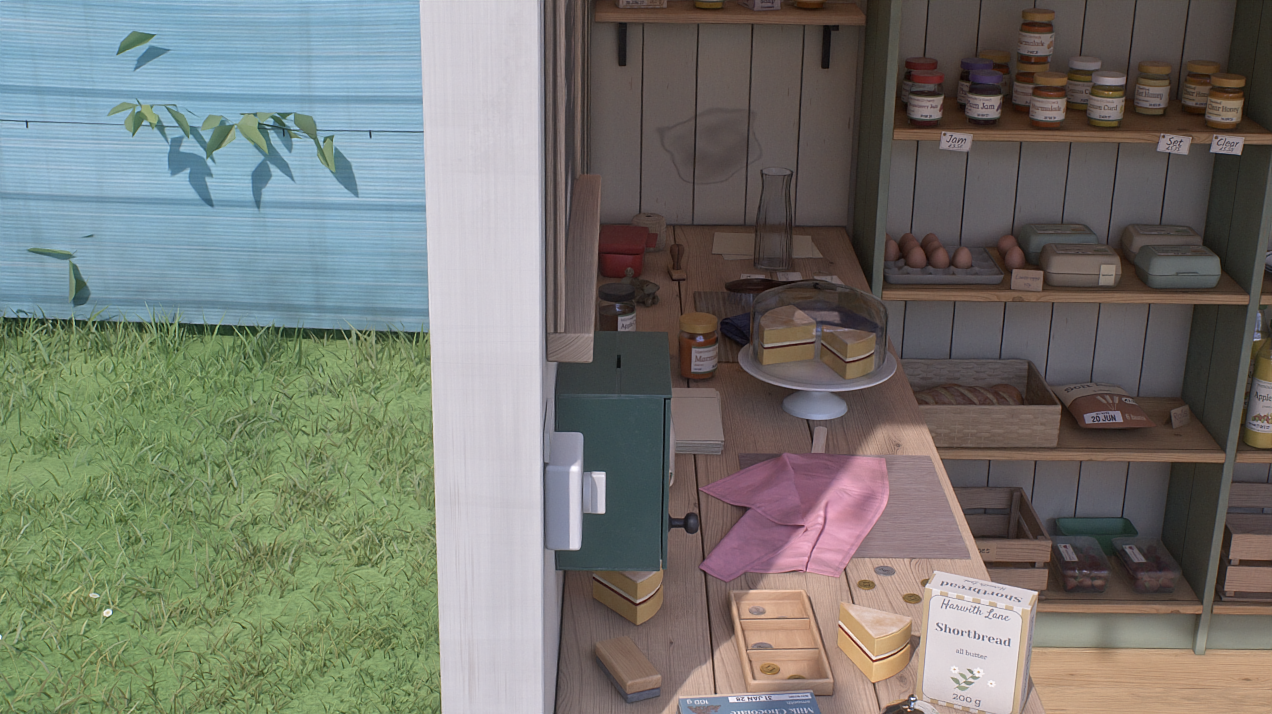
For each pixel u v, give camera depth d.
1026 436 3.604
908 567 2.276
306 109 6.095
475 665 1.600
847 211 3.740
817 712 1.888
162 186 6.234
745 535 2.348
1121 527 3.997
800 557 2.281
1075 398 3.730
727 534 2.341
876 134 3.427
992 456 3.602
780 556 2.295
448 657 1.597
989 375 3.835
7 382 5.955
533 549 1.556
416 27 5.967
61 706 4.080
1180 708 3.576
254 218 6.250
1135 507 3.993
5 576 4.672
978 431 3.598
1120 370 3.869
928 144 3.681
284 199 6.220
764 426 2.714
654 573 2.128
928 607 1.928
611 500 1.896
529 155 1.423
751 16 3.422
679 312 3.217
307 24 5.975
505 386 1.498
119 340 6.366
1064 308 3.816
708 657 2.056
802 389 2.648
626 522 1.905
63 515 5.006
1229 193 3.596
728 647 2.078
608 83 3.639
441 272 1.460
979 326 3.832
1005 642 1.902
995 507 3.946
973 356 3.858
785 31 3.598
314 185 6.197
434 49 1.391
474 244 1.451
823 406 2.752
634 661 1.989
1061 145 3.681
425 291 6.317
